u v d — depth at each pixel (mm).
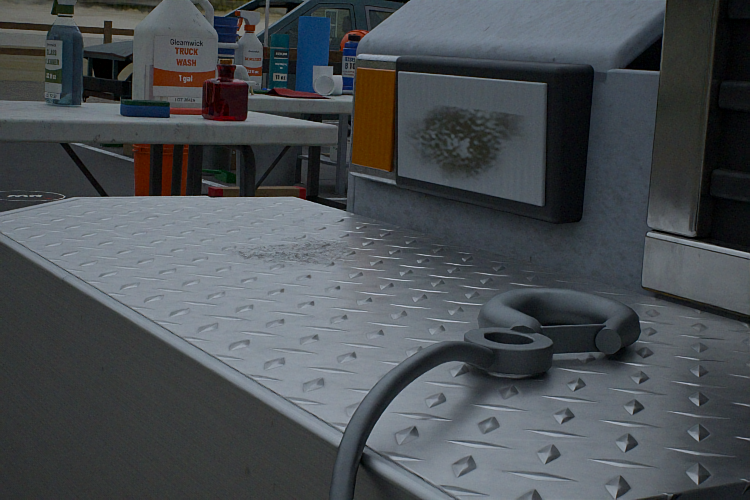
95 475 712
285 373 565
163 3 2906
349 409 515
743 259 741
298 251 902
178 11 2900
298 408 509
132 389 656
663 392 570
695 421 526
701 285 770
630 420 522
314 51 4448
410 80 1007
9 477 873
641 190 830
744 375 610
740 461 476
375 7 12559
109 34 23266
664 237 797
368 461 452
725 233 772
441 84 969
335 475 446
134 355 652
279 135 2633
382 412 473
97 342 703
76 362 736
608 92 855
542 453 472
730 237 769
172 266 814
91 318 710
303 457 493
